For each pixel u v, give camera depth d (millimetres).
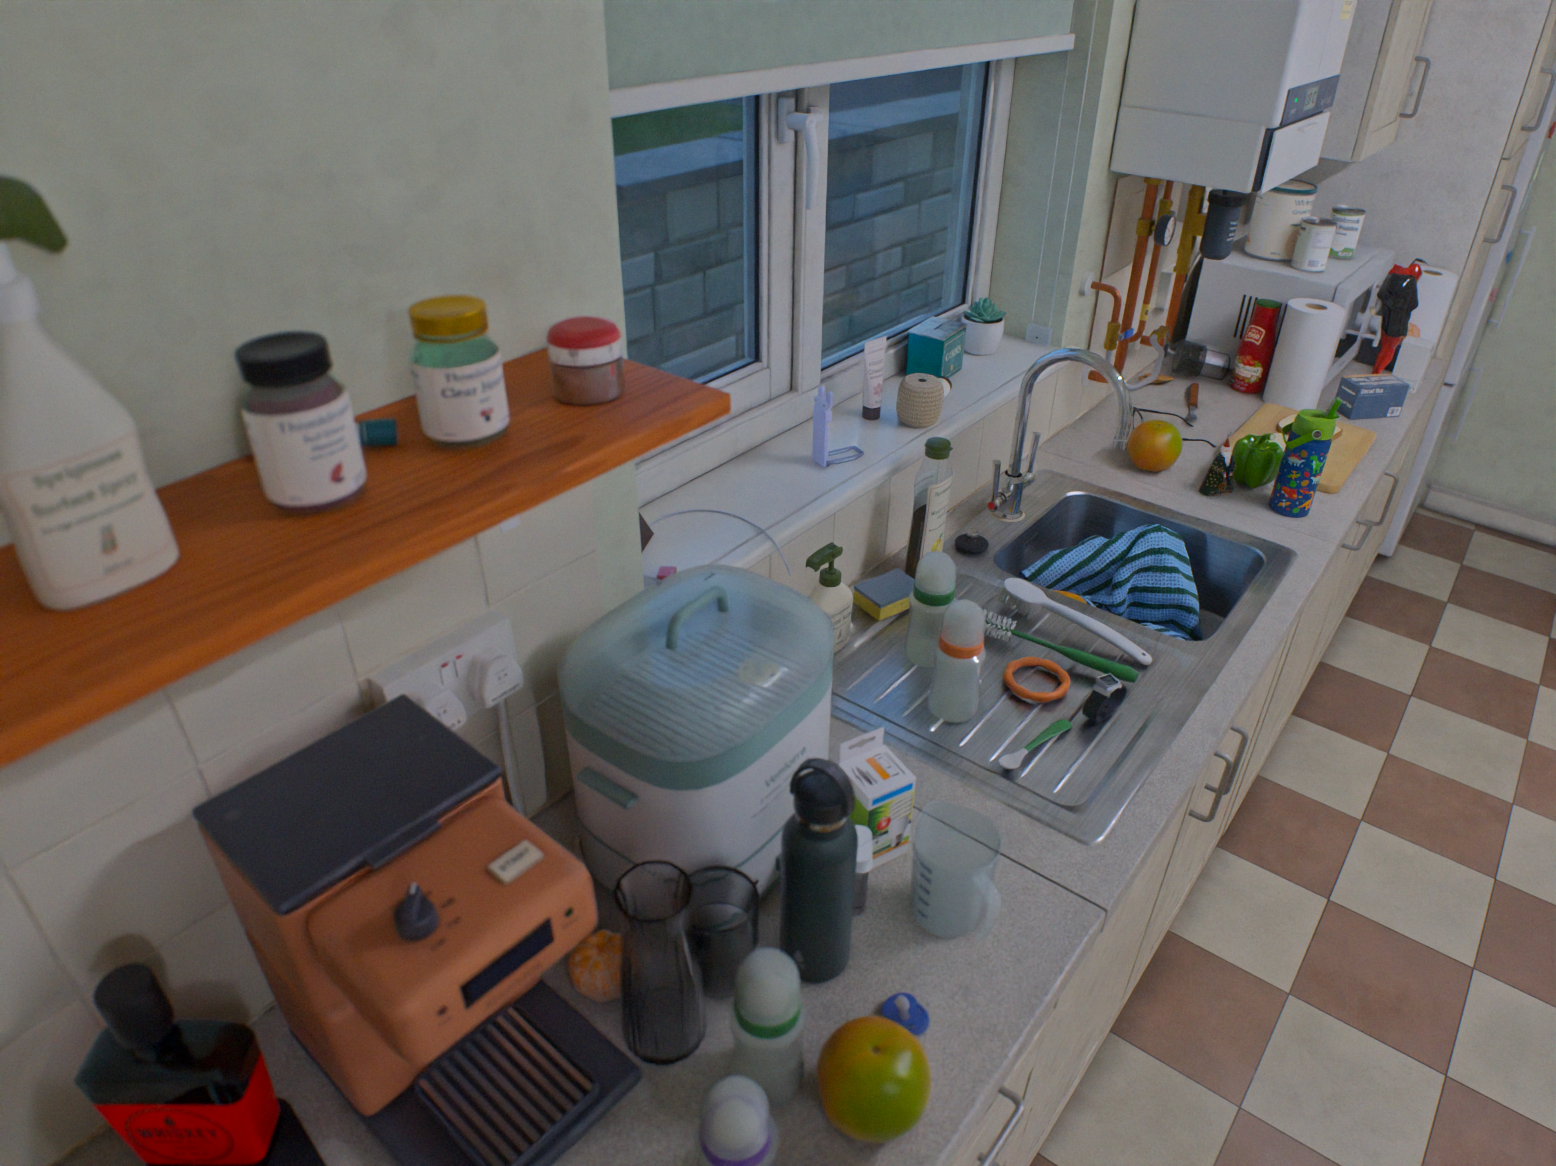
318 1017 786
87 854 771
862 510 1573
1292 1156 1729
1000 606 1586
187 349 712
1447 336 2521
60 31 583
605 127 937
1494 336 3386
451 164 826
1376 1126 1771
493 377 760
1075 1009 1343
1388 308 2217
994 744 1319
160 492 716
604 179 958
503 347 935
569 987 1003
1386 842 2350
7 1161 798
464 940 698
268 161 710
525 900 729
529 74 853
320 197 750
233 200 700
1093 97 1755
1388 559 3436
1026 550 1811
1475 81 2256
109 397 574
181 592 609
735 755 940
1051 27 1654
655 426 817
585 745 979
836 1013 983
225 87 669
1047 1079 1359
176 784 814
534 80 859
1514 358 3374
